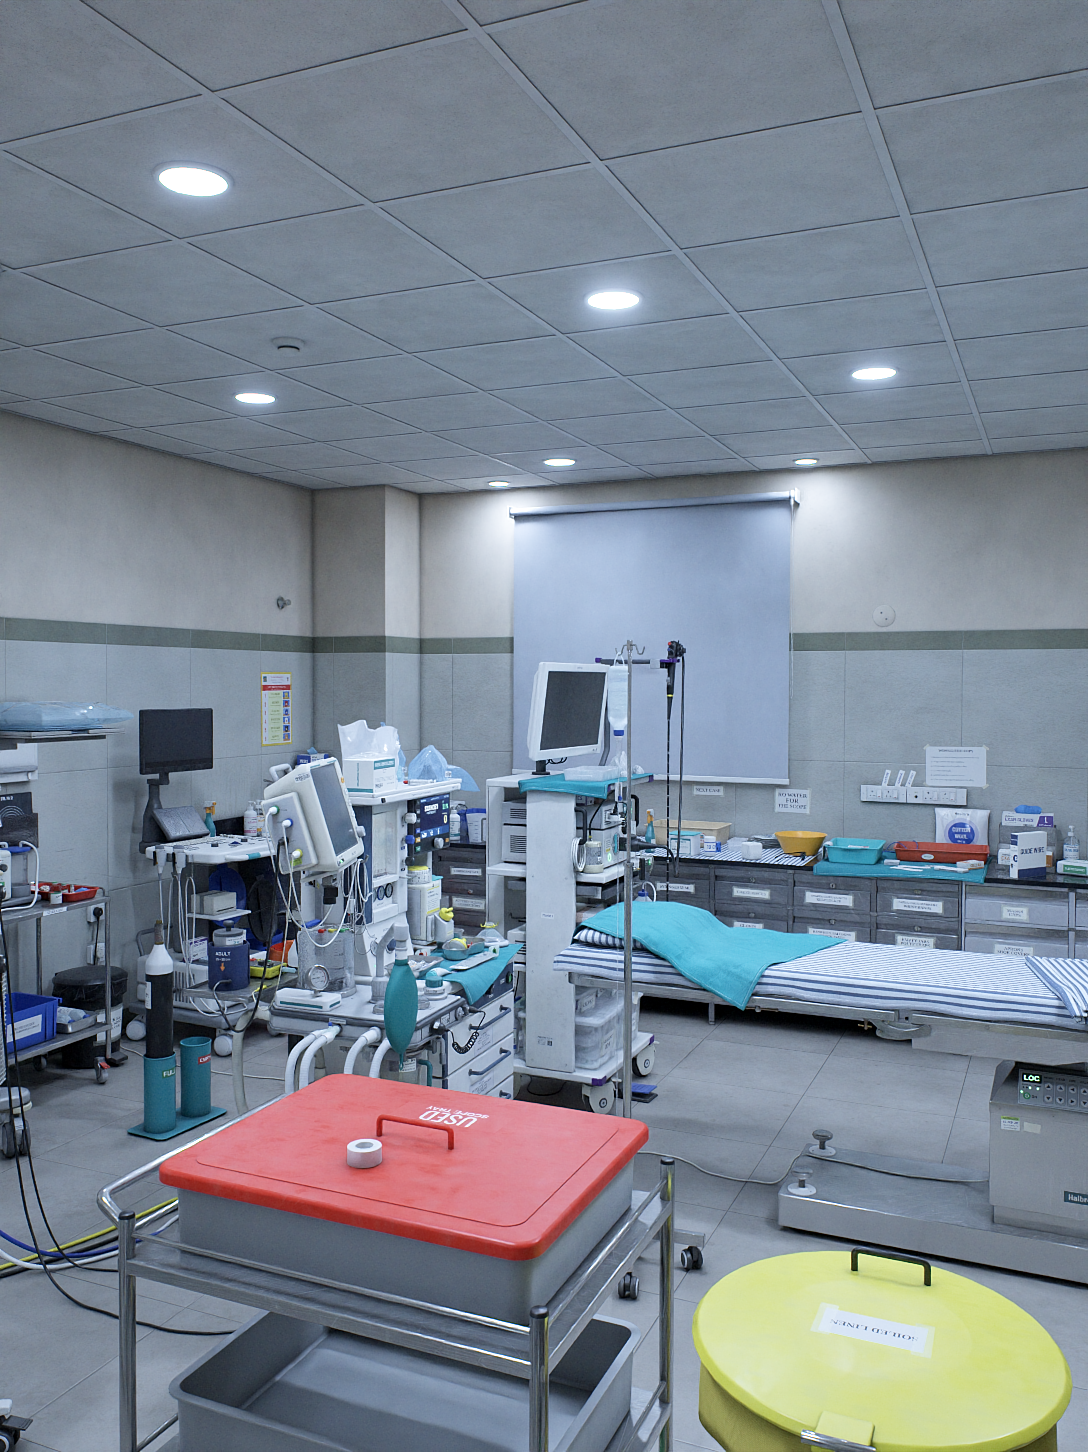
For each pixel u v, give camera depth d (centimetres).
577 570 700.3
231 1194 173.8
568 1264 171.6
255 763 684.9
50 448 545.5
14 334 407.5
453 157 269.0
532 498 718.0
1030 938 543.4
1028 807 596.5
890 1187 379.9
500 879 504.0
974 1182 384.1
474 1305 160.5
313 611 734.8
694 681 673.3
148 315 385.7
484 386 476.1
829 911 576.9
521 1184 173.8
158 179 278.7
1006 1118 351.7
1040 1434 136.6
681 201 293.1
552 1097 496.3
